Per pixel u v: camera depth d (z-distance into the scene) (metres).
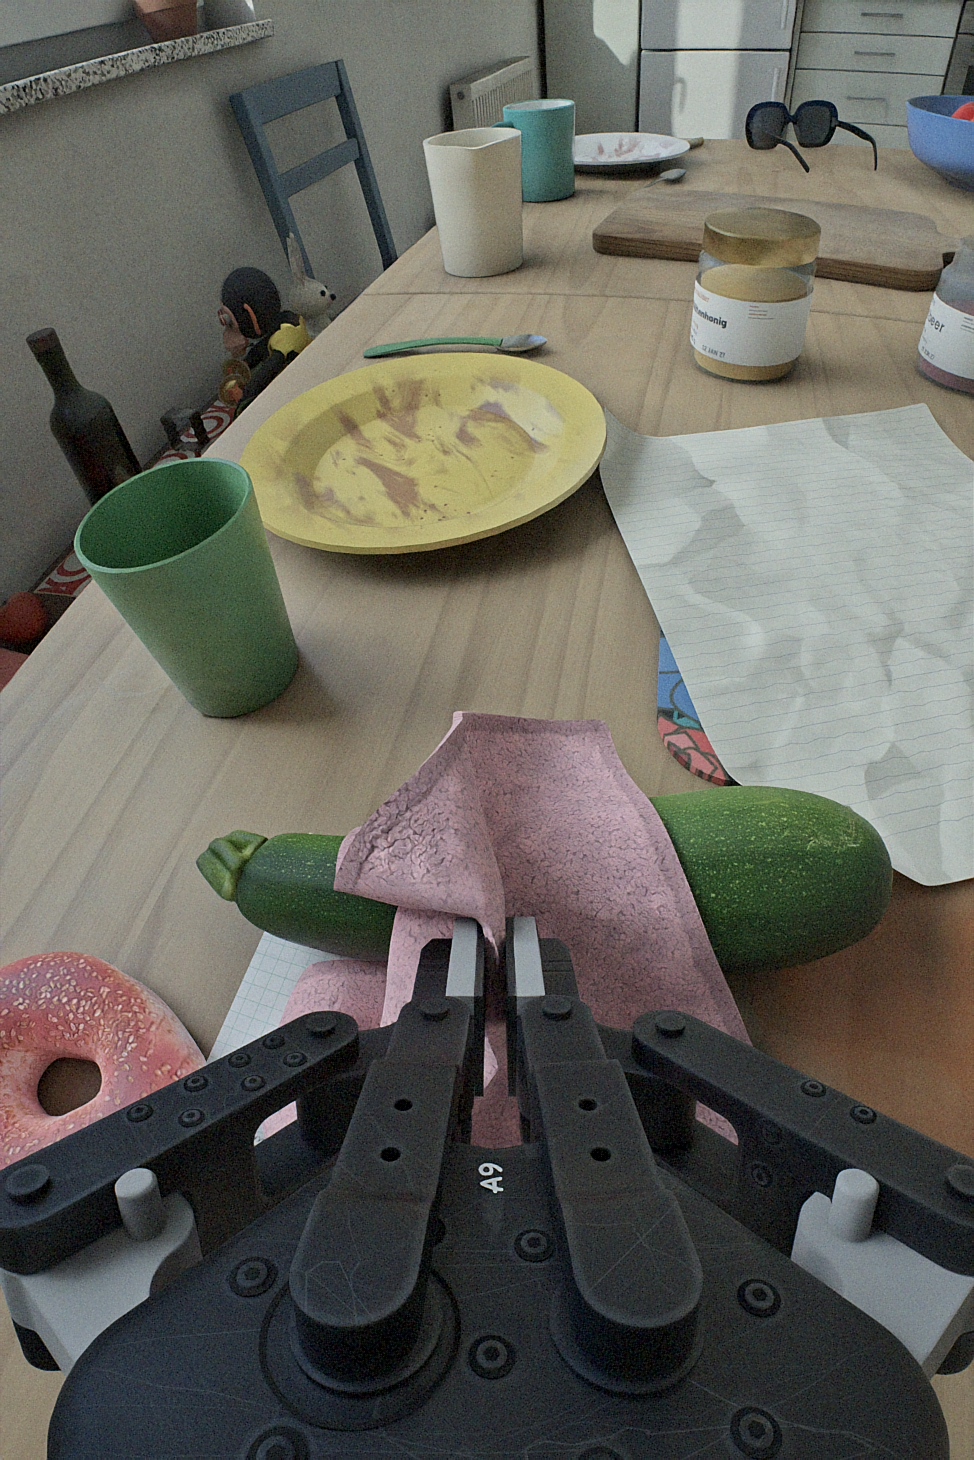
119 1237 0.074
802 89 2.434
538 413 0.388
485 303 0.533
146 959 0.221
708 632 0.281
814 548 0.308
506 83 2.017
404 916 0.177
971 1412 0.128
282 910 0.195
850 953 0.201
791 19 2.216
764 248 0.352
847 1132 0.082
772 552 0.309
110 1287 0.068
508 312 0.517
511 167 0.511
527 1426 0.050
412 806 0.152
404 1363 0.055
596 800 0.194
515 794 0.199
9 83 0.719
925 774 0.231
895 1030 0.185
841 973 0.197
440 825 0.152
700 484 0.344
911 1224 0.071
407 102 1.614
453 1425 0.050
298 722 0.279
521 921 0.153
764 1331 0.058
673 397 0.412
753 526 0.321
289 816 0.252
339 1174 0.073
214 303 1.119
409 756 0.263
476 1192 0.077
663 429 0.390
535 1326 0.060
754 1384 0.052
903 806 0.225
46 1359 0.070
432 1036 0.109
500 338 0.468
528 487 0.334
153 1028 0.189
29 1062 0.188
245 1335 0.058
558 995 0.121
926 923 0.204
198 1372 0.054
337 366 0.483
